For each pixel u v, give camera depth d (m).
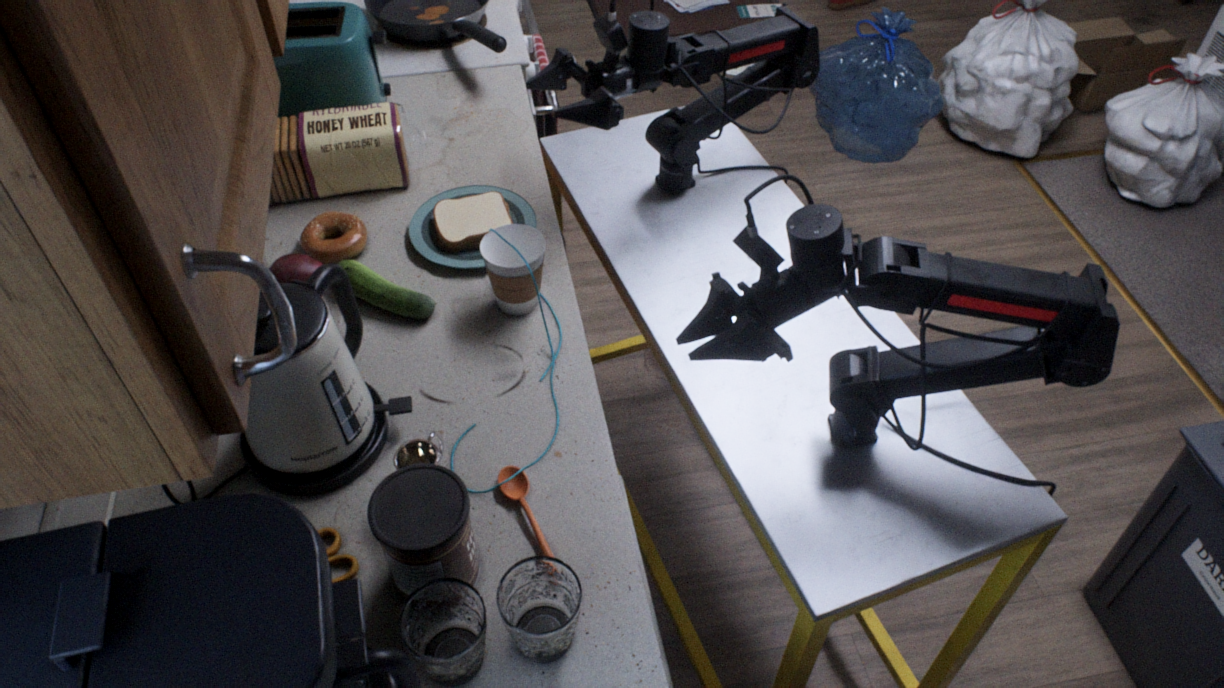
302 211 1.467
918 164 3.056
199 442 0.552
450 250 1.377
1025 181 2.991
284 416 1.016
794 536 1.134
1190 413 2.328
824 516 1.153
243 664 0.628
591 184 1.622
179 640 0.640
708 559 2.047
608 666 0.952
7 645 0.638
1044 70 2.858
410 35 1.789
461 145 1.590
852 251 1.002
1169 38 3.296
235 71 0.705
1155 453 2.243
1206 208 2.894
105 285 0.448
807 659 1.160
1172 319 2.557
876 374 1.124
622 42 1.328
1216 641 1.600
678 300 1.420
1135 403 2.351
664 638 1.920
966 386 1.107
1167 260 2.726
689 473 2.206
